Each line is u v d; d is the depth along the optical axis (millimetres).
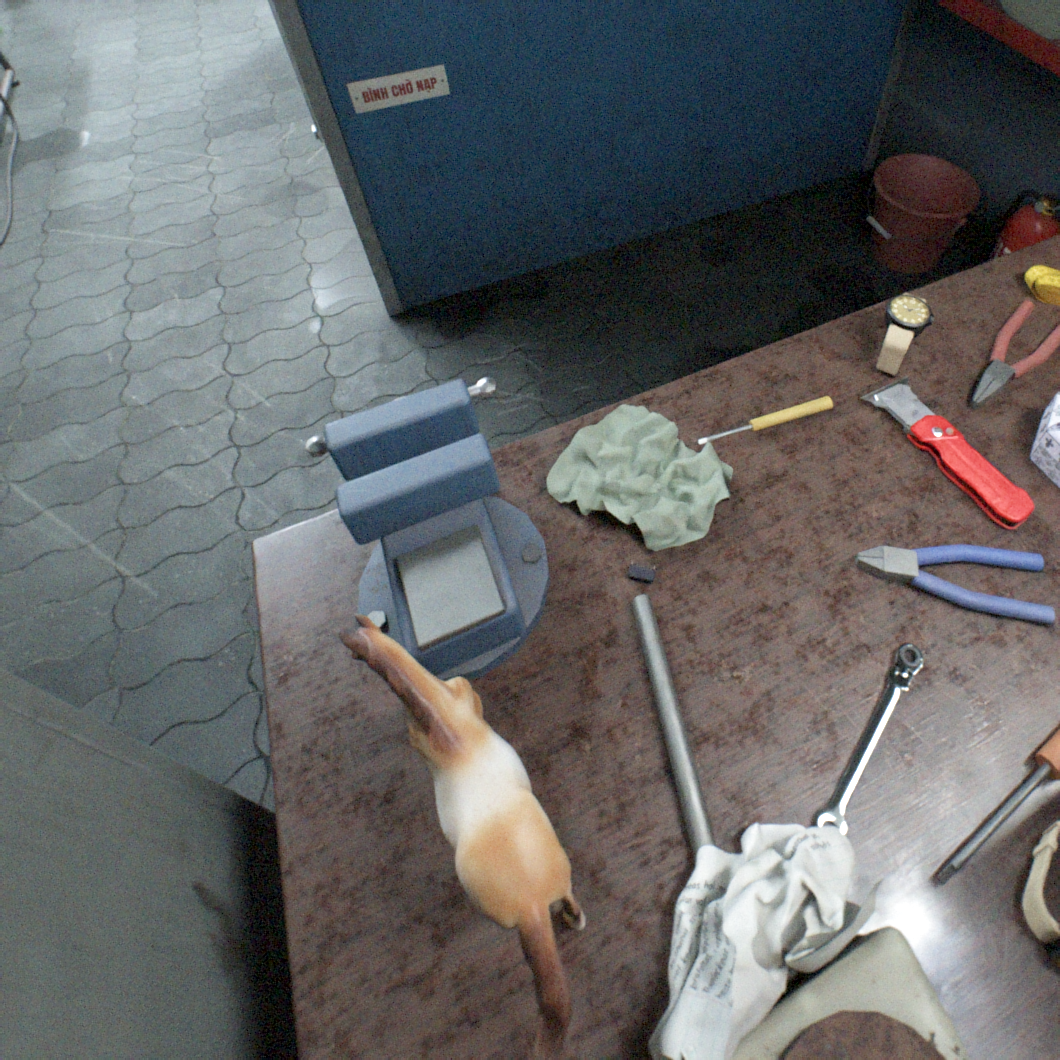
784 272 2104
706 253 2154
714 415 722
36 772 360
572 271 2089
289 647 563
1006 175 1960
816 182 2392
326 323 1931
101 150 2448
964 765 517
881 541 633
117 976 369
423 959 440
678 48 1813
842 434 710
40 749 368
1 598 1417
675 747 508
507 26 1581
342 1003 426
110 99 2669
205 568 1466
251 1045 470
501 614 508
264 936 535
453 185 1783
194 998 426
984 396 728
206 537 1512
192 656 1351
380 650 420
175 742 1254
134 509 1552
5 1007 298
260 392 1771
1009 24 1557
